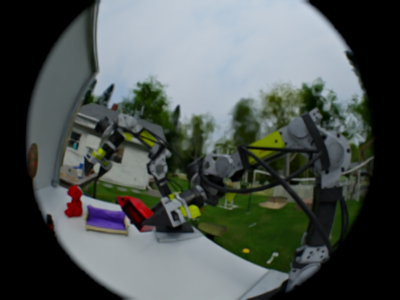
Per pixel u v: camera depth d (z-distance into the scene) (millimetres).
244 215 2915
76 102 471
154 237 377
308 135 142
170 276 163
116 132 359
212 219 2584
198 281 156
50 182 244
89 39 274
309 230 105
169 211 172
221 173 248
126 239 285
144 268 168
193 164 346
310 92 8685
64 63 194
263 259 806
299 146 194
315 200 125
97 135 3725
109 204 539
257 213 3007
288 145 172
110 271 92
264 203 4350
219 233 1128
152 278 135
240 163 234
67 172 815
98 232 233
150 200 3318
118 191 3053
